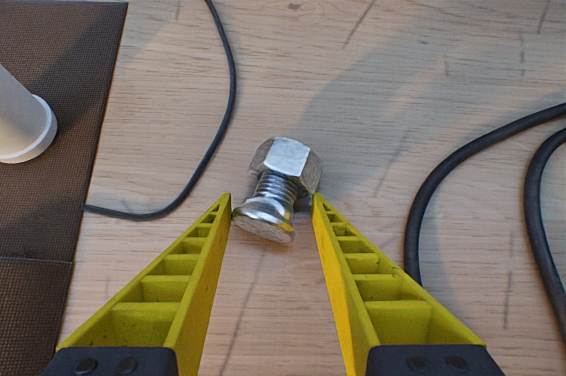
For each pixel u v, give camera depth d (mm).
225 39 246
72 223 203
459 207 209
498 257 199
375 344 82
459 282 195
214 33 252
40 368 175
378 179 215
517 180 216
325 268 149
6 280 178
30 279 182
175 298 112
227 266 197
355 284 107
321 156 220
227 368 179
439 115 231
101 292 191
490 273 196
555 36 254
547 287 189
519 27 257
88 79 237
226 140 223
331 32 254
